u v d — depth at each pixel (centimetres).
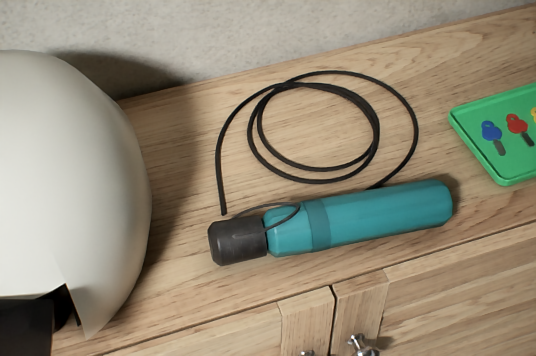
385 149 88.1
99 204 65.2
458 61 97.6
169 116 91.0
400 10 99.4
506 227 81.4
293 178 84.6
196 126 90.0
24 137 61.9
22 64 67.3
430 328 90.1
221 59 95.1
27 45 83.9
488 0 103.7
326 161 86.8
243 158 87.0
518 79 95.6
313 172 85.8
